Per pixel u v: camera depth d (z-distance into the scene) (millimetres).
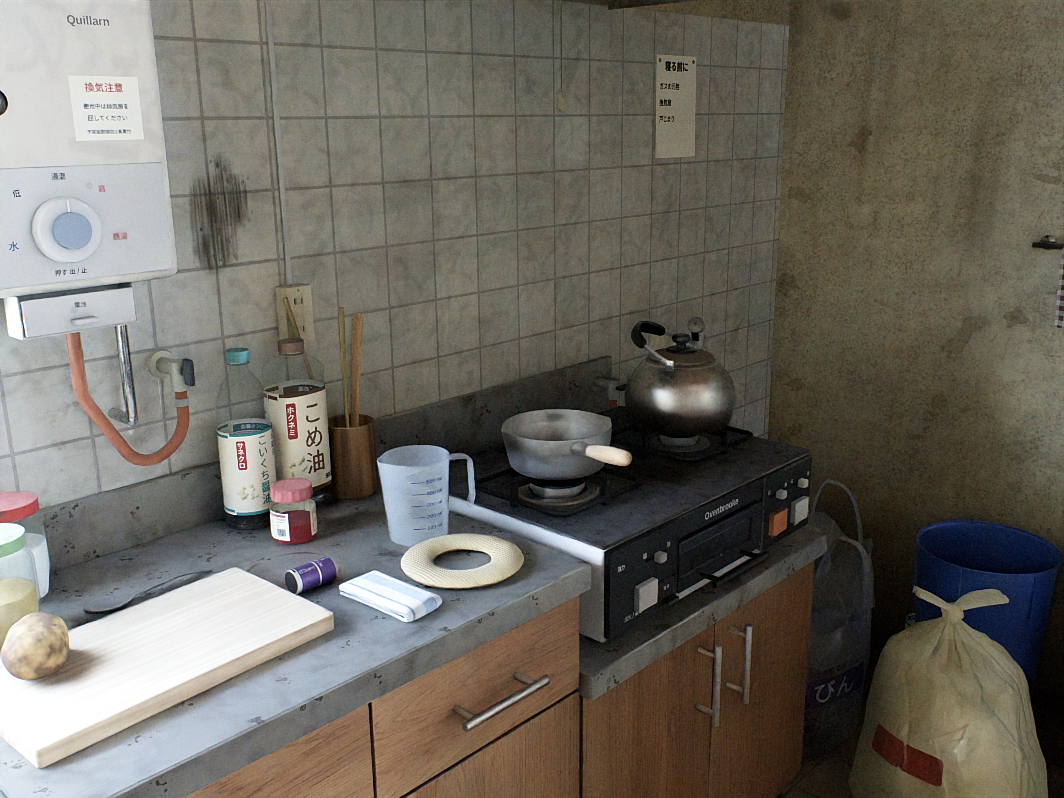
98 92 1218
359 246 1699
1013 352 2327
